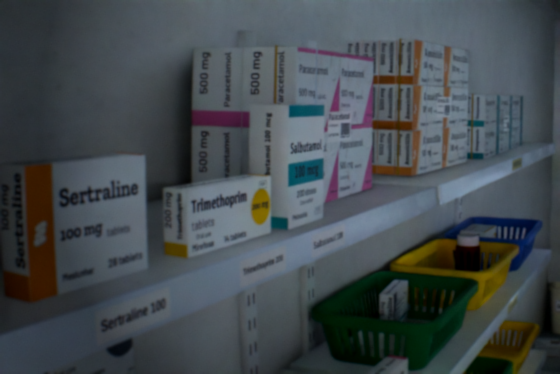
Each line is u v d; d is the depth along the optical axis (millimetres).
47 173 337
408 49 966
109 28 635
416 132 979
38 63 551
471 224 1754
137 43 675
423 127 1003
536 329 1705
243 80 658
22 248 323
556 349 2749
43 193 334
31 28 542
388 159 977
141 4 677
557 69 3177
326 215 641
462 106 1164
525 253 1598
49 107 565
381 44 978
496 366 1462
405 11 1392
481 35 1949
